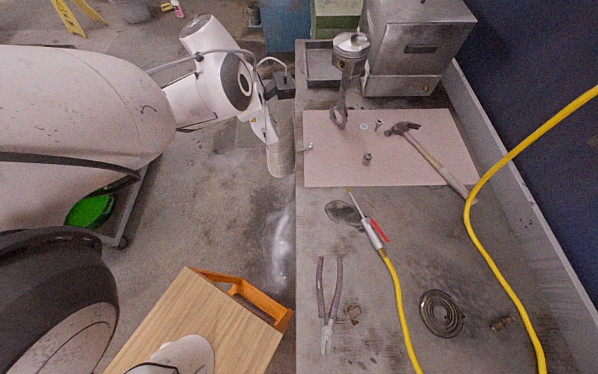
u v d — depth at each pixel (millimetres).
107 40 2590
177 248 1455
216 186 1674
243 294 1195
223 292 652
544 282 527
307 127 779
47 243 120
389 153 726
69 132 133
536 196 610
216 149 1838
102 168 149
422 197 652
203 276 702
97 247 152
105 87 157
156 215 1564
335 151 730
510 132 683
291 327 1248
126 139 168
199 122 387
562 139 548
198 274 677
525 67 634
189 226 1526
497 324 491
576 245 523
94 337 124
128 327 1248
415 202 645
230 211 1578
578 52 514
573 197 527
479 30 794
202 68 359
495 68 731
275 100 2101
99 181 165
